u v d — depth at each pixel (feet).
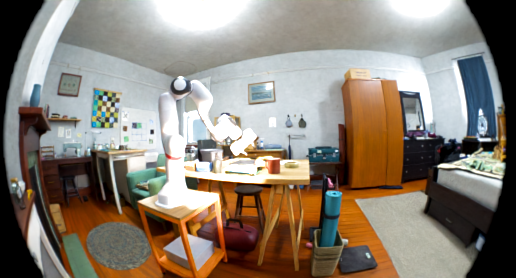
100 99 6.589
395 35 5.555
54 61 2.377
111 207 4.946
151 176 5.623
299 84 10.258
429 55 5.473
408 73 7.222
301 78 10.195
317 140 9.957
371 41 7.153
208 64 11.811
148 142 10.829
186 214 2.112
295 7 5.633
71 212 2.940
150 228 4.231
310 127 10.097
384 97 6.676
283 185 2.848
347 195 6.961
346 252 2.900
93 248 1.985
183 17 5.807
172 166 2.545
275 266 2.971
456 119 4.161
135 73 9.244
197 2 4.591
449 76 4.100
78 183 4.852
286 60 10.494
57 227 1.273
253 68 11.340
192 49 9.151
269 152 9.195
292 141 10.514
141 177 5.123
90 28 3.381
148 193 4.328
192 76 13.328
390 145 6.584
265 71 11.037
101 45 5.255
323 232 2.661
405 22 4.014
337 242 2.648
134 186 4.745
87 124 5.817
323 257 2.346
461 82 3.005
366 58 8.477
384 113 6.733
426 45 4.697
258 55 10.887
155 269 2.380
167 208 2.225
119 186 5.933
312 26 7.036
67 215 2.562
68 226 2.045
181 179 2.662
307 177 2.650
